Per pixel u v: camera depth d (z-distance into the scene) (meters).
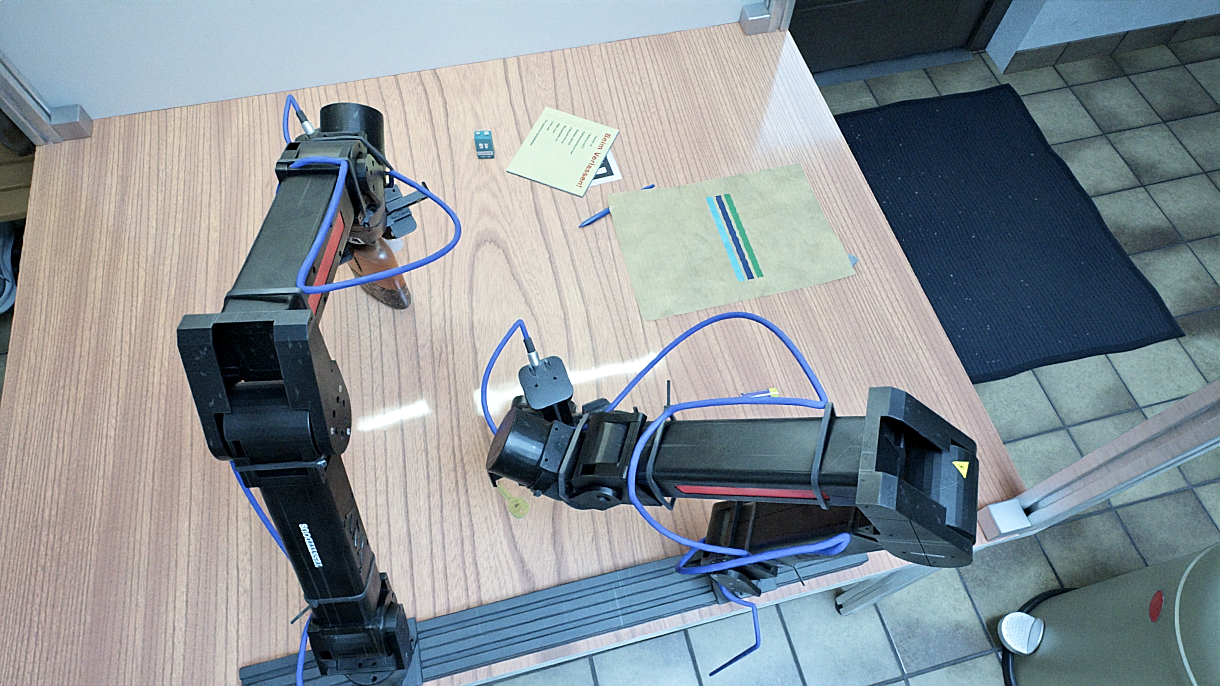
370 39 1.181
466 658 0.803
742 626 1.552
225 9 1.082
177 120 1.189
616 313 1.045
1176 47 2.415
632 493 0.590
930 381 1.008
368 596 0.661
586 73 1.264
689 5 1.276
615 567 0.882
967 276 1.971
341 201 0.635
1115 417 1.798
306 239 0.574
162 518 0.895
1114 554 1.644
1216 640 1.022
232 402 0.528
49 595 0.851
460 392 0.982
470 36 1.222
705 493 0.580
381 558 0.879
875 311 1.057
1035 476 1.723
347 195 0.653
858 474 0.484
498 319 1.035
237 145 1.169
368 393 0.978
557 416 0.736
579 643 0.841
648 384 0.995
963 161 2.159
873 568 0.889
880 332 1.042
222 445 0.529
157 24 1.077
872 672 1.518
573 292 1.059
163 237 1.084
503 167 1.163
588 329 1.031
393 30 1.178
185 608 0.848
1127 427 1.787
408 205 0.868
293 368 0.507
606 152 1.177
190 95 1.189
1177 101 2.302
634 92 1.246
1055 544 1.650
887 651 1.537
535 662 0.831
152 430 0.946
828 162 1.185
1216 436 0.621
